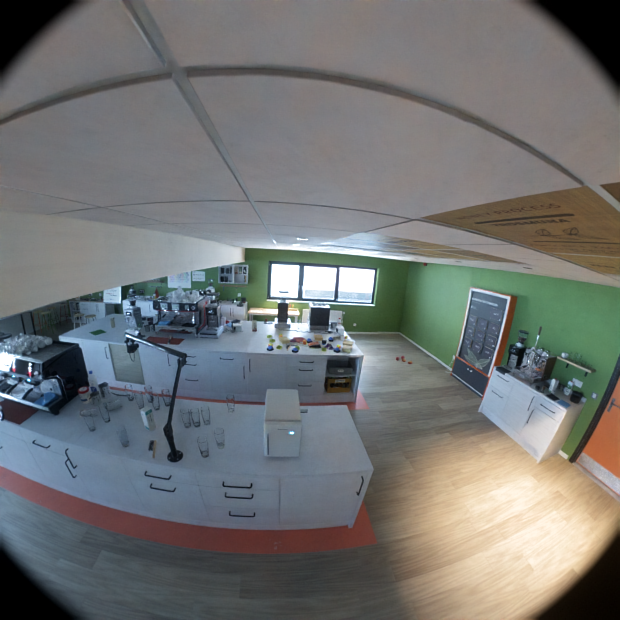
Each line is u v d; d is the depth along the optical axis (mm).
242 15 98
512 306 3262
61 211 648
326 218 1034
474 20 76
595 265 851
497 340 3506
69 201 540
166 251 1940
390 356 5741
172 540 1323
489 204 485
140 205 736
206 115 246
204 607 880
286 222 1243
